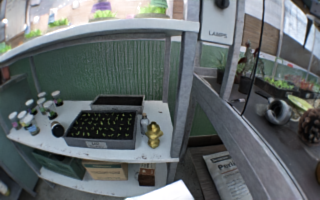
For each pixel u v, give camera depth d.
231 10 0.199
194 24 0.215
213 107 0.378
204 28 0.219
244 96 0.479
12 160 0.368
